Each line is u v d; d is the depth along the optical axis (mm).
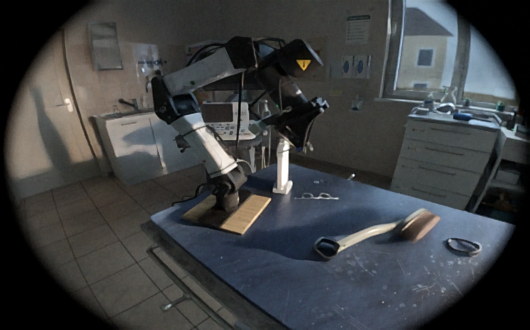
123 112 2247
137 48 2201
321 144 2550
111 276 1119
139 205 1852
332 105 2284
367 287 385
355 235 467
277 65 406
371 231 483
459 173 1320
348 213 622
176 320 893
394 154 2061
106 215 1696
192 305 979
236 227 559
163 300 998
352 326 311
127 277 1123
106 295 988
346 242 448
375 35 1761
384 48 1762
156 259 506
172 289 1066
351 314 333
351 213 622
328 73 2102
